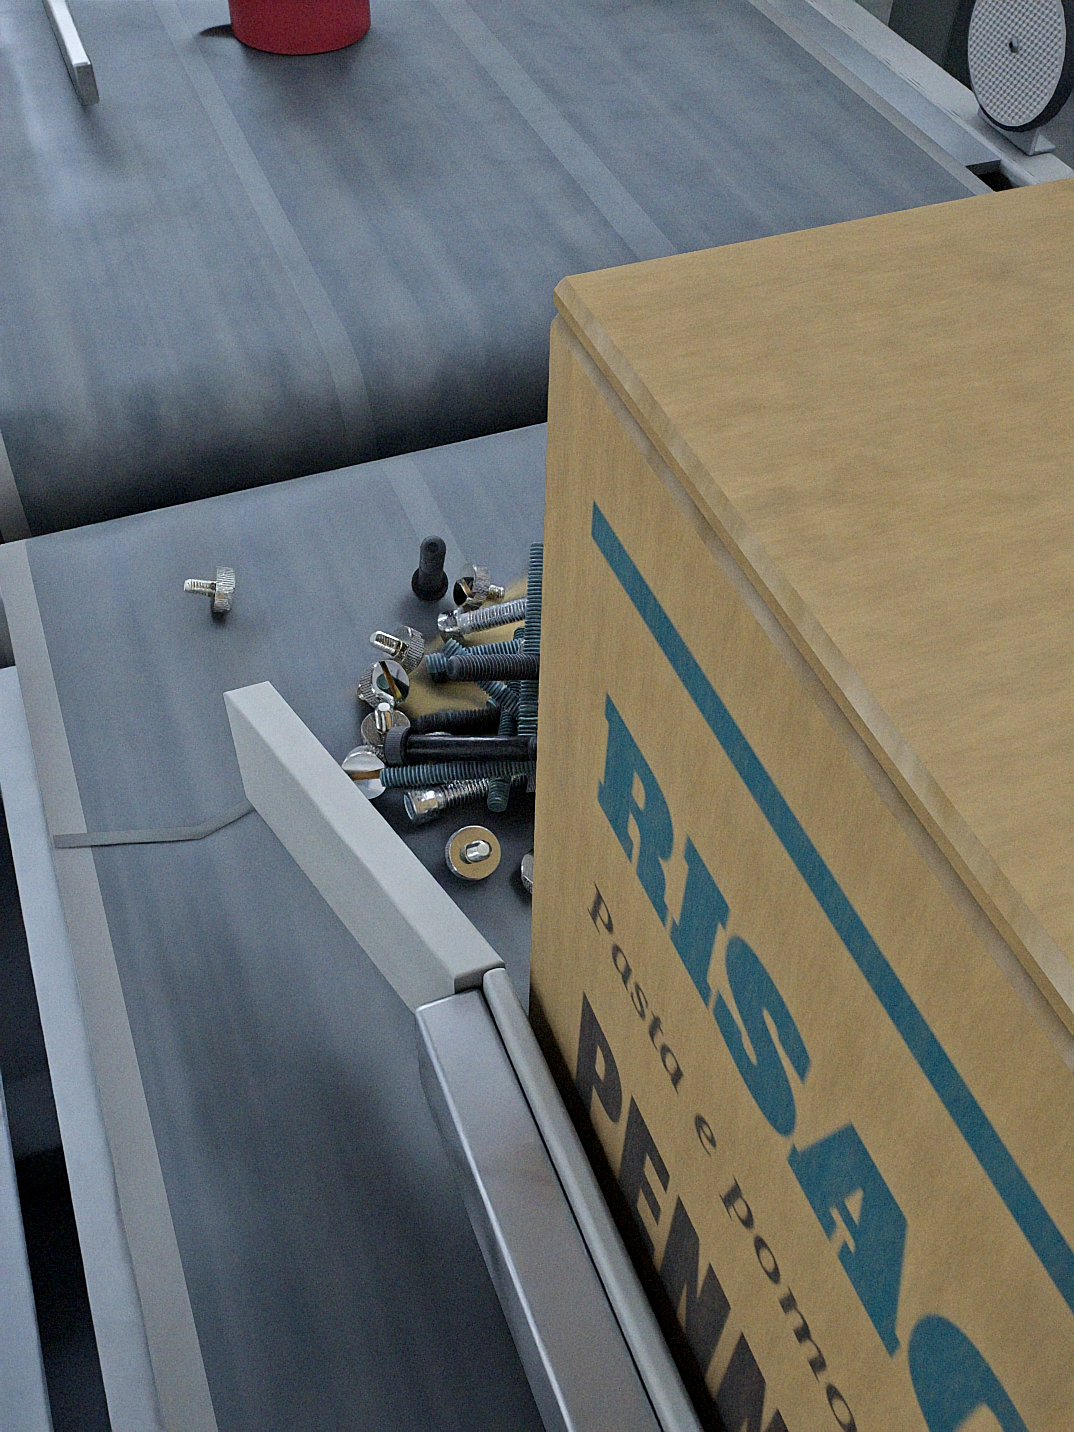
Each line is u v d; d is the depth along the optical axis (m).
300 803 0.341
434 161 0.703
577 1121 0.296
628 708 0.191
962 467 0.152
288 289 0.622
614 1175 0.276
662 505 0.160
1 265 0.631
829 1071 0.157
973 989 0.122
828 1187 0.167
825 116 0.745
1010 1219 0.126
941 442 0.155
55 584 0.493
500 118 0.736
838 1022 0.151
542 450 0.549
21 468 0.558
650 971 0.214
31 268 0.630
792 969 0.160
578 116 0.739
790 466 0.151
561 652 0.214
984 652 0.133
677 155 0.712
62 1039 0.381
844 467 0.151
